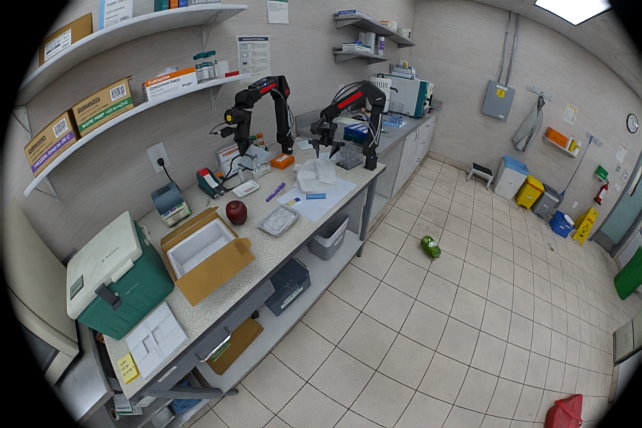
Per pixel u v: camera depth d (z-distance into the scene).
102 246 0.284
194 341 0.350
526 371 0.693
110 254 0.275
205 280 0.400
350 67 1.470
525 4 0.683
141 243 0.364
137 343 0.272
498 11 1.147
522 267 1.440
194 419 0.512
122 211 0.556
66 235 0.290
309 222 0.694
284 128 0.959
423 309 1.237
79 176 0.323
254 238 0.625
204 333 0.377
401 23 1.744
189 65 0.565
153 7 0.259
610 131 0.793
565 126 1.408
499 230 1.845
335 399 0.788
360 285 1.397
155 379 0.237
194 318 0.394
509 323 1.043
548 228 1.863
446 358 0.942
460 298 1.279
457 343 1.011
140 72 0.400
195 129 0.751
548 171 1.898
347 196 0.814
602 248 1.418
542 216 1.997
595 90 0.745
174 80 0.449
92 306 0.190
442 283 1.393
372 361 0.975
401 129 1.430
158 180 0.684
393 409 0.724
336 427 0.647
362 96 0.754
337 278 1.437
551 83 1.266
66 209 0.283
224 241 0.584
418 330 1.119
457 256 1.593
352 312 1.234
